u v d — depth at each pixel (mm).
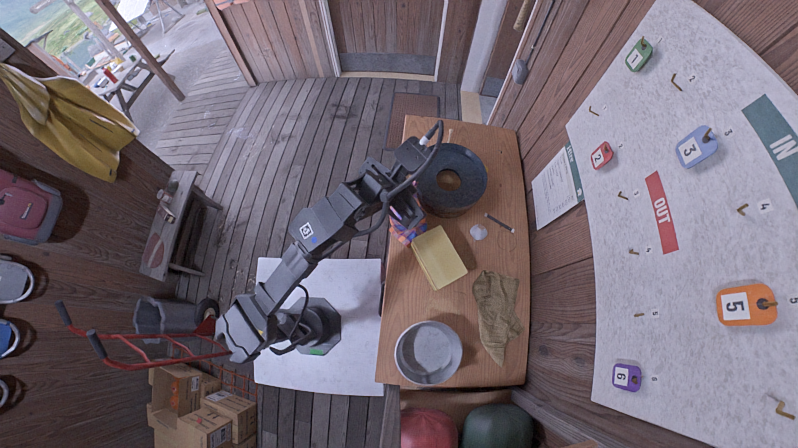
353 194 332
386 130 2000
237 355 330
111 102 2577
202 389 1062
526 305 658
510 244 724
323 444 1168
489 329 626
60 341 500
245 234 1672
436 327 619
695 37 139
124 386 827
